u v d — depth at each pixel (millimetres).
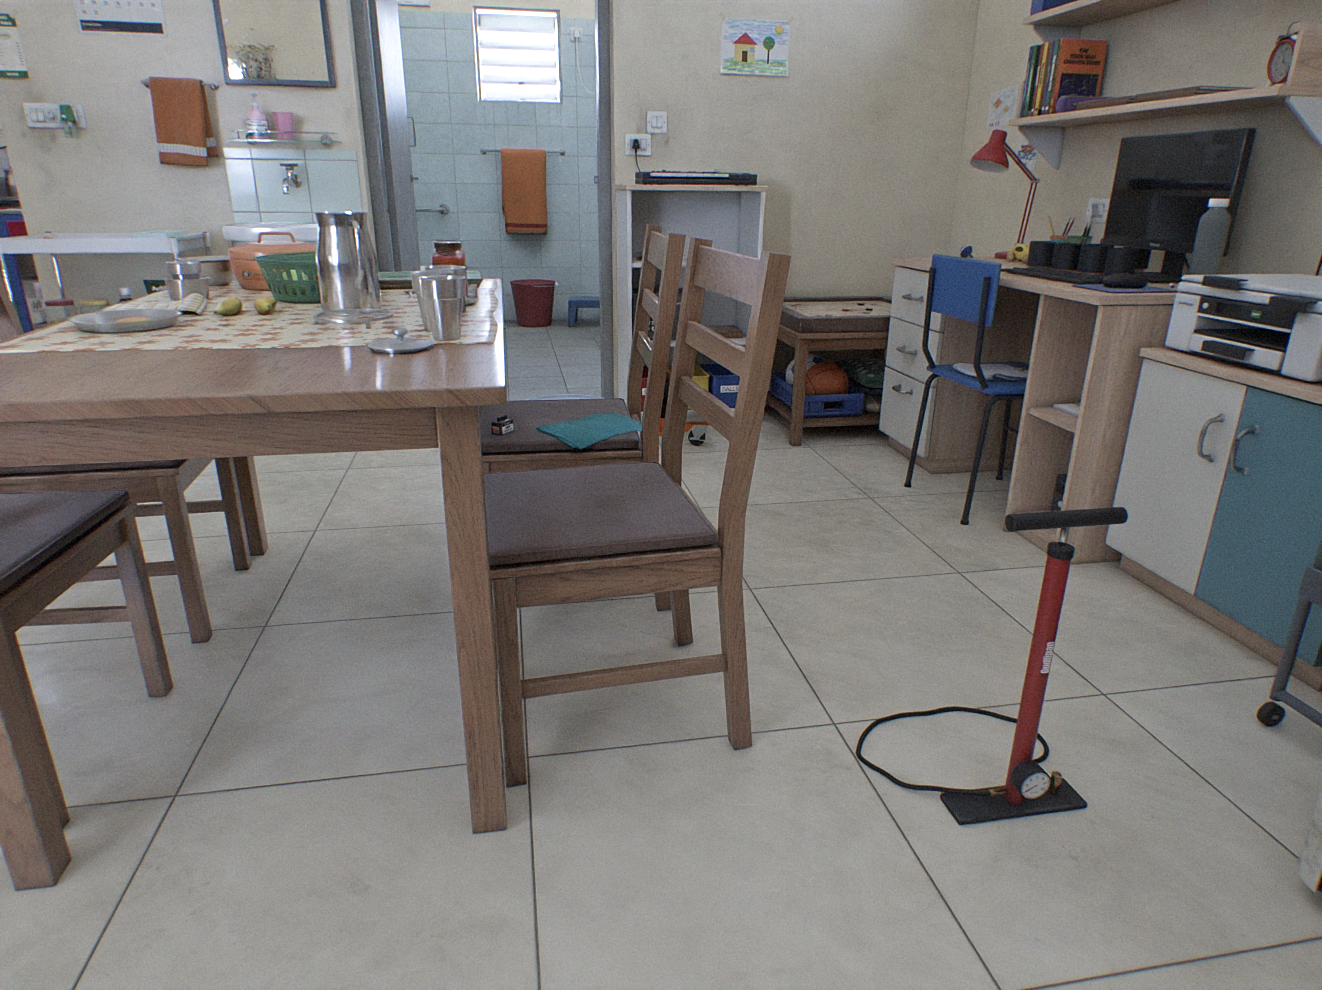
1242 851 1346
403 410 1118
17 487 1732
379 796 1446
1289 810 1437
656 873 1290
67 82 3124
